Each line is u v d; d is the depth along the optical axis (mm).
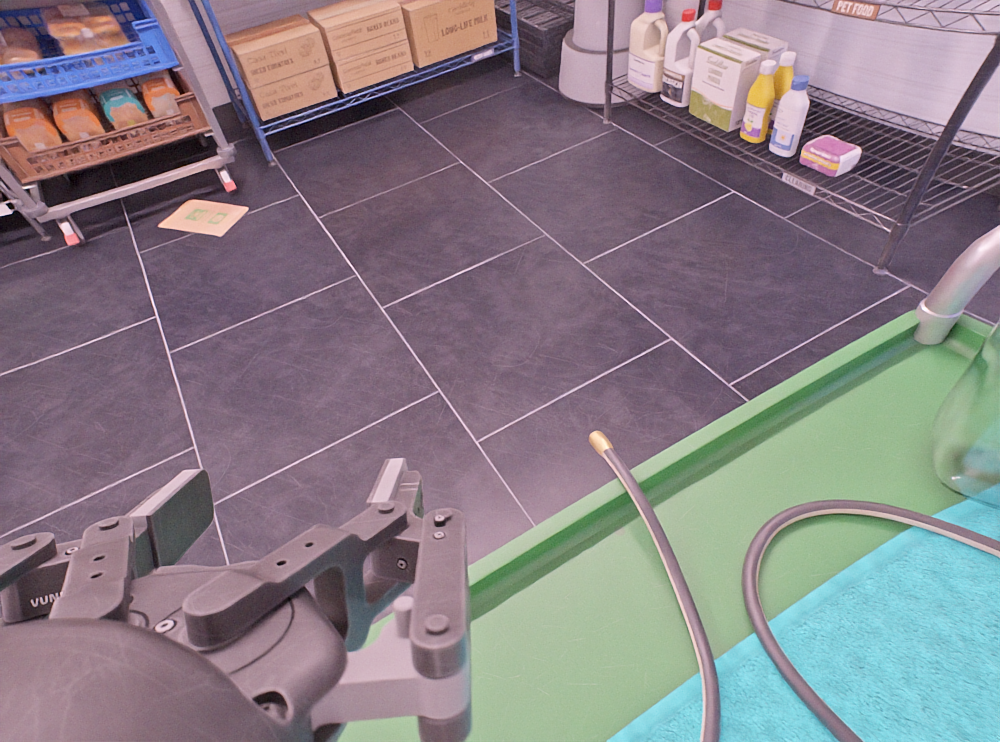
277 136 2805
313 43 2476
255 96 2482
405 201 2322
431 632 135
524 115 2670
